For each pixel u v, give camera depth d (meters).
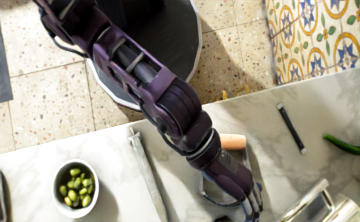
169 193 0.753
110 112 1.642
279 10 1.558
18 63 1.622
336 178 0.780
